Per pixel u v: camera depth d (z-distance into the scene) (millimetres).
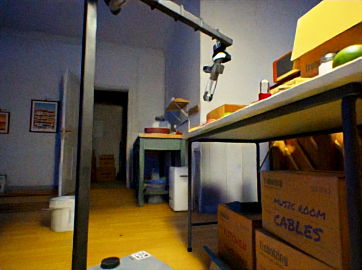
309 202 631
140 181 2726
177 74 3695
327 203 572
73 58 4412
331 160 1118
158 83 4850
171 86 4152
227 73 2624
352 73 376
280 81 1501
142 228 1830
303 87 478
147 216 2222
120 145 6432
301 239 657
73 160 3842
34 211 2429
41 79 4222
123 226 1885
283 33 2905
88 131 750
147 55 4835
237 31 2713
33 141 4097
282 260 717
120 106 6723
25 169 4024
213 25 2614
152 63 4851
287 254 698
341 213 538
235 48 2684
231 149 2538
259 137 1394
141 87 4739
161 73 4888
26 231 1748
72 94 3779
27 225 1908
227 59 1334
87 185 736
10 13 3658
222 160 2495
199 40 2580
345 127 415
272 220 797
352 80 401
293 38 2944
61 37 4328
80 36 4334
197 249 1401
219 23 2652
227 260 1217
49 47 4308
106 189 4267
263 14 2843
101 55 4566
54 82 4280
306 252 638
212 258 1142
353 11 574
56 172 4157
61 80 4317
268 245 784
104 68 4561
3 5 3469
